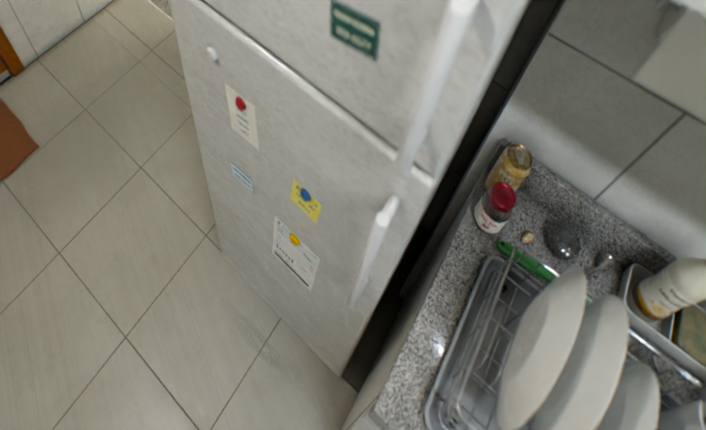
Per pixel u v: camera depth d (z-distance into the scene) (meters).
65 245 1.794
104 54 2.332
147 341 1.627
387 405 0.770
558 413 0.616
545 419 0.642
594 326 0.639
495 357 0.818
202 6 0.768
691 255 0.838
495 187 0.899
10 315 1.646
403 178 0.641
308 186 0.863
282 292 1.392
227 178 1.157
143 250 1.803
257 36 0.697
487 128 1.355
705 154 0.726
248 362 1.612
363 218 0.785
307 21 0.595
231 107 0.903
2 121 2.072
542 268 0.889
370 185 0.711
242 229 1.314
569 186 0.926
